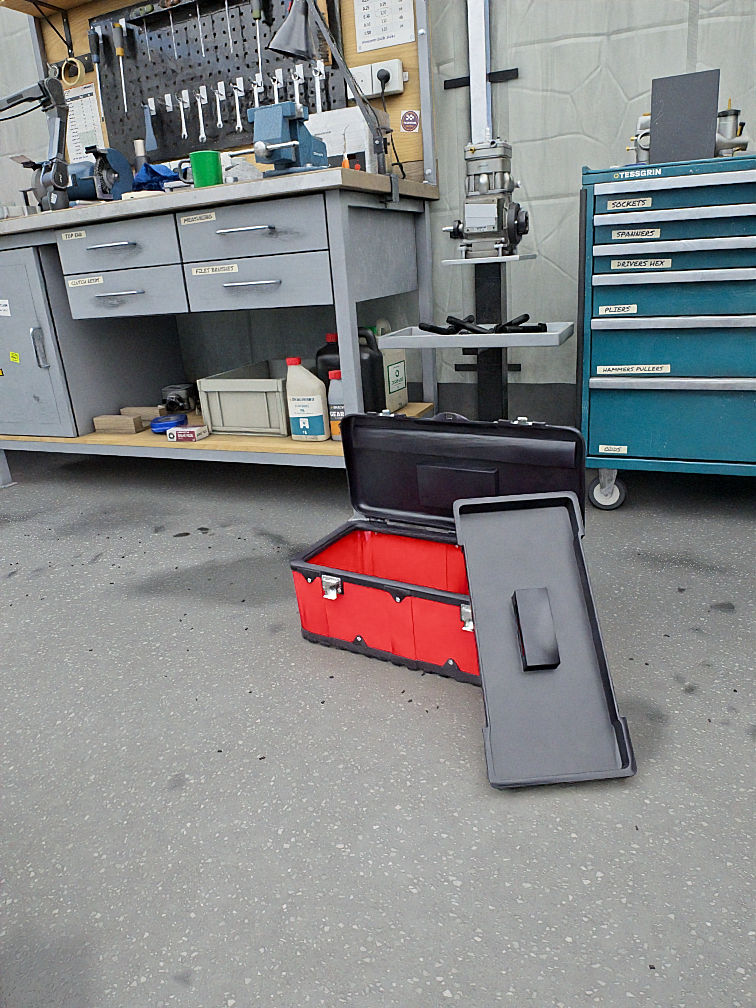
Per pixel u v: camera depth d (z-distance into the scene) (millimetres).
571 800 859
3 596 1555
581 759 907
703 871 742
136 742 1030
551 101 1938
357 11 1983
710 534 1595
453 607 1070
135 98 2353
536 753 913
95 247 1836
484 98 1960
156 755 999
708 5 1711
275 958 685
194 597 1483
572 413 2219
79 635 1358
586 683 953
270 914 735
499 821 836
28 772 979
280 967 676
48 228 1924
